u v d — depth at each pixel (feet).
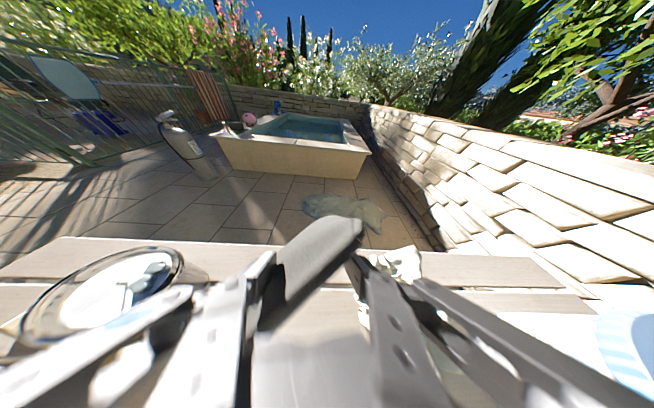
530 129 15.276
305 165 5.611
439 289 0.189
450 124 3.788
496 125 14.405
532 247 2.164
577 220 1.737
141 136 7.495
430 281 0.202
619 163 1.682
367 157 8.954
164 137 3.499
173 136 3.607
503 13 9.620
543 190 2.041
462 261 0.896
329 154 5.158
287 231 3.635
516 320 0.569
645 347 0.332
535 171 2.132
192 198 4.202
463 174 3.222
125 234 3.076
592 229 1.649
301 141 5.084
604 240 1.569
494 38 10.182
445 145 3.734
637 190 1.404
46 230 2.952
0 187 3.723
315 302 0.633
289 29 65.392
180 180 4.839
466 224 2.981
